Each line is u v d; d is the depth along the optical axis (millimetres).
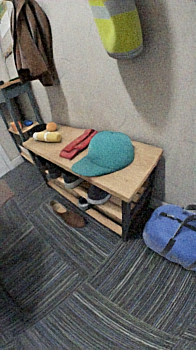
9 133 1257
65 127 878
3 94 745
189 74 284
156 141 540
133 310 413
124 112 559
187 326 257
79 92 648
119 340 300
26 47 432
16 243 772
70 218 819
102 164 455
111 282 543
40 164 868
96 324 384
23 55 464
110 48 300
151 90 414
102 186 442
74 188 728
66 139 731
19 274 609
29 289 540
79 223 797
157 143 543
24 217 932
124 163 462
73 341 313
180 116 401
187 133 419
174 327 281
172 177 588
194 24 149
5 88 737
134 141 597
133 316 389
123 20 195
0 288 467
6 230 858
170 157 536
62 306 469
